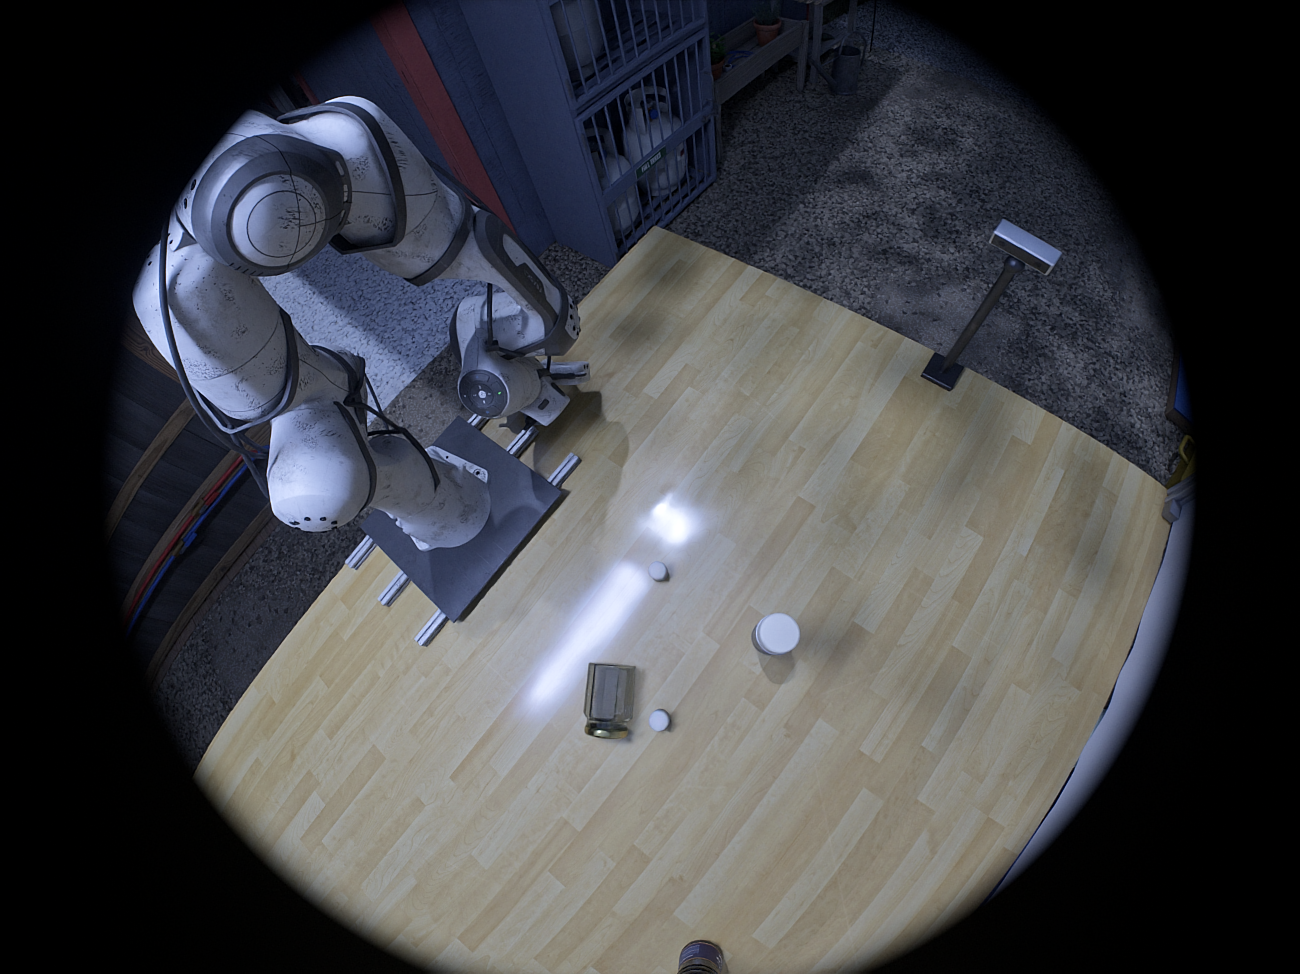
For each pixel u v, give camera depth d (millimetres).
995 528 734
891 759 642
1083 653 641
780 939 574
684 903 613
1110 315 1755
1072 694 624
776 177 2314
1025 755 608
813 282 2030
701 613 761
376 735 765
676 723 708
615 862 647
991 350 1785
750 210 2247
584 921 620
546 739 726
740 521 806
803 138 2400
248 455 456
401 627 830
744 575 772
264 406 419
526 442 919
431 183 416
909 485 783
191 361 341
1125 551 680
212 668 1808
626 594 791
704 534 807
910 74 2528
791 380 888
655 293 1014
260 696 821
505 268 512
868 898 577
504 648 789
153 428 1401
